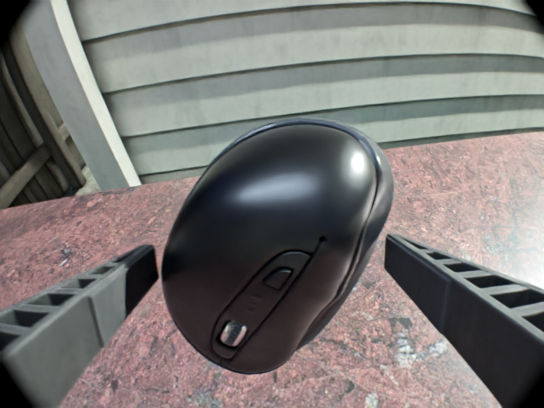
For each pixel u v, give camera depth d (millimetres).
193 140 697
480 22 575
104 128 569
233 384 219
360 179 72
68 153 1848
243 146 80
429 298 70
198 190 79
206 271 77
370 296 269
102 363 235
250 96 641
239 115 663
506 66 651
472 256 291
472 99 710
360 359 226
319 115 697
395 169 423
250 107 655
